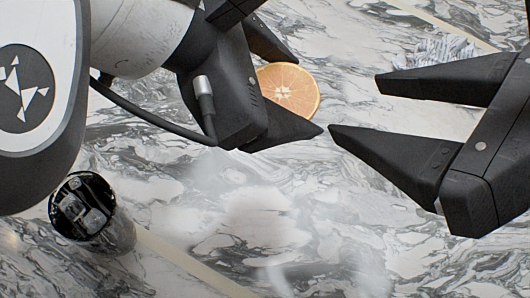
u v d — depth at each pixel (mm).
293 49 709
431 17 756
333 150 635
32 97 146
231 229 580
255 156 626
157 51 237
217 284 547
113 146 624
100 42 214
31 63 145
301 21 735
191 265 556
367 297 547
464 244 580
